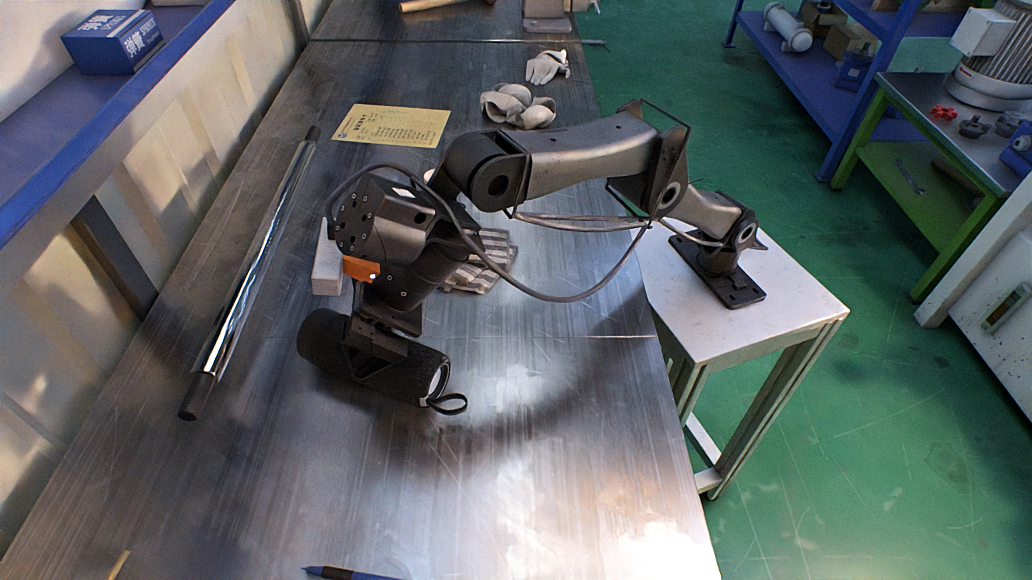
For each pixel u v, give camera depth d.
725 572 1.304
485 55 1.353
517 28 1.475
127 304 0.773
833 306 0.905
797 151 2.604
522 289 0.556
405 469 0.602
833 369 1.721
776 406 1.092
